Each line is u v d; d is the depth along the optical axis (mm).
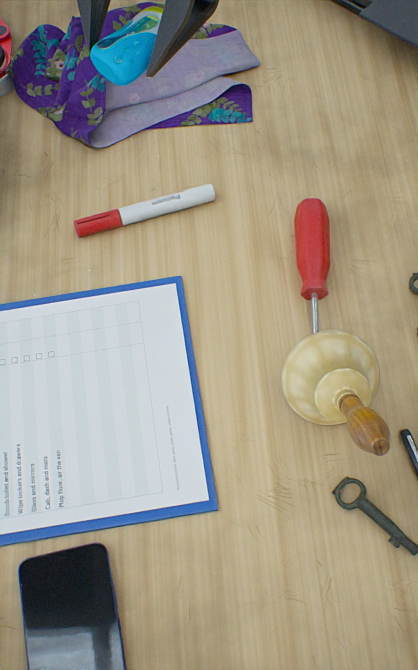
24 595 628
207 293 757
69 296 761
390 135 832
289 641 610
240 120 852
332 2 929
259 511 658
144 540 652
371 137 833
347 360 641
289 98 864
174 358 722
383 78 870
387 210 789
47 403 709
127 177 827
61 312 752
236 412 699
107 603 622
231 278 763
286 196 804
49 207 815
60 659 605
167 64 876
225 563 640
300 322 737
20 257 789
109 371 720
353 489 661
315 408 644
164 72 873
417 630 608
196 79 871
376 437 526
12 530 658
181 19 598
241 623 618
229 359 723
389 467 668
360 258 765
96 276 773
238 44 903
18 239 799
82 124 852
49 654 607
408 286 748
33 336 742
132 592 633
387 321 732
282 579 631
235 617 620
